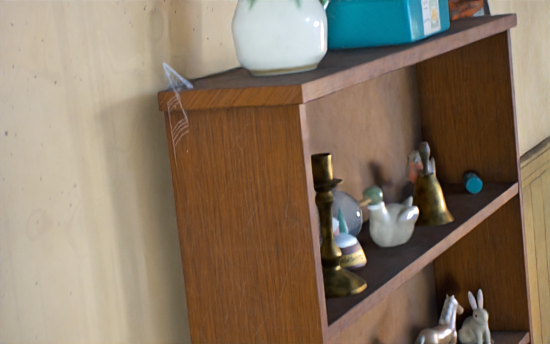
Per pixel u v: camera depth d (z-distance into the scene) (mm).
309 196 1446
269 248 1476
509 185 2192
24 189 1305
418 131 2256
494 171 2228
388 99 2131
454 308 2086
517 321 2262
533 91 3069
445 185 2251
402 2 1771
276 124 1443
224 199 1488
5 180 1278
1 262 1269
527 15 3037
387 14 1781
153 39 1534
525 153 2983
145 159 1511
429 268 2291
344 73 1517
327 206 1622
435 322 2312
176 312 1566
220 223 1497
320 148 1882
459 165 2252
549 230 3124
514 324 2265
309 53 1534
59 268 1355
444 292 2309
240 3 1549
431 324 2293
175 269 1567
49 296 1338
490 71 2198
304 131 1438
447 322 2074
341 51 1781
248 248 1487
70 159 1377
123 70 1474
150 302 1514
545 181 3101
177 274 1571
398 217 1837
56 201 1353
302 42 1526
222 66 1686
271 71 1541
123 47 1475
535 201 3015
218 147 1479
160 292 1534
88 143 1408
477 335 2187
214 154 1483
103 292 1427
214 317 1524
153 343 1518
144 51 1515
